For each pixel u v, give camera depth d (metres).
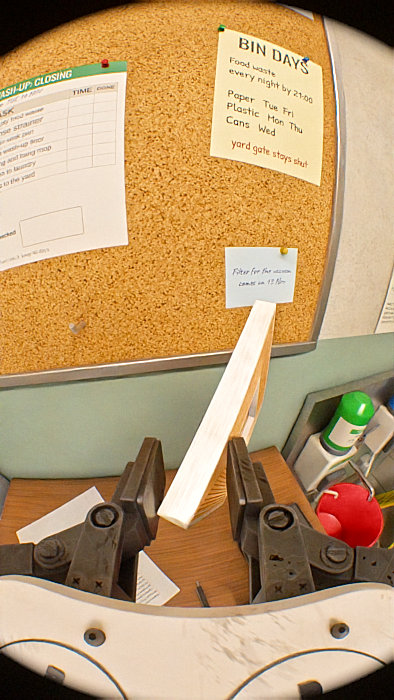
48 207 0.148
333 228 0.227
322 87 0.113
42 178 0.129
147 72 0.091
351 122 0.154
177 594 0.209
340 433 0.377
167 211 0.186
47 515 0.294
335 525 0.632
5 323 0.191
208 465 0.083
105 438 0.343
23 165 0.114
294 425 0.477
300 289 0.271
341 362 0.403
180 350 0.274
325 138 0.161
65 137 0.113
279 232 0.223
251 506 0.056
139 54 0.073
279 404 0.413
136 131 0.132
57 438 0.317
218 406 0.098
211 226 0.204
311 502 0.940
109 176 0.151
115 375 0.284
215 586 0.224
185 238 0.205
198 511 0.080
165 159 0.156
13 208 0.134
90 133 0.119
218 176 0.176
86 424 0.317
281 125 0.148
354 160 0.191
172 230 0.198
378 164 0.195
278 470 0.431
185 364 0.280
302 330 0.310
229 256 0.225
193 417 0.366
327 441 0.412
